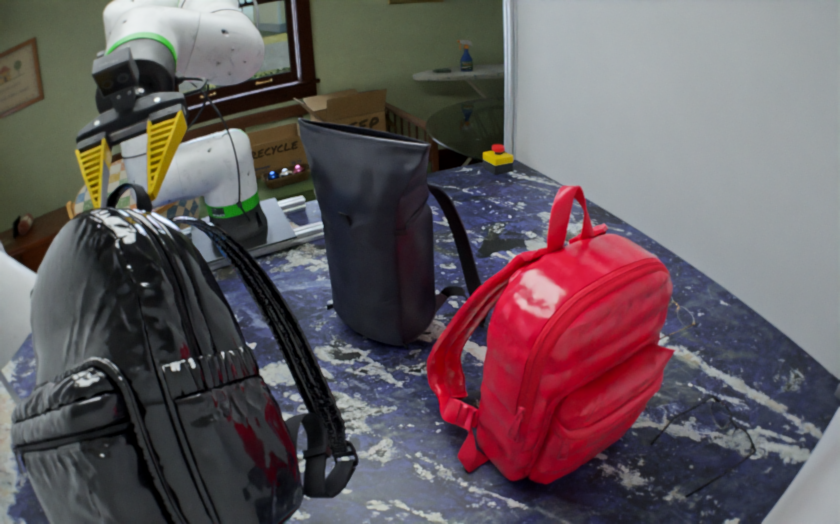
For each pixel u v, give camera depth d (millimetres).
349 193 706
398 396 751
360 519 565
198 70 546
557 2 1123
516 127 1505
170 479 236
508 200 1309
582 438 493
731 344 776
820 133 582
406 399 745
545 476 564
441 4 3024
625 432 616
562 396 498
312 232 1157
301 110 2977
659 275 496
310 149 738
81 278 266
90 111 2348
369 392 760
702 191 923
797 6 513
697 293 920
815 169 619
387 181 664
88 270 265
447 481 613
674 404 680
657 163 1028
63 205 2532
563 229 518
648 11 867
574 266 491
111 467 207
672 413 666
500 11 3224
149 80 434
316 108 2811
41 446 224
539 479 572
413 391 758
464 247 840
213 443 257
